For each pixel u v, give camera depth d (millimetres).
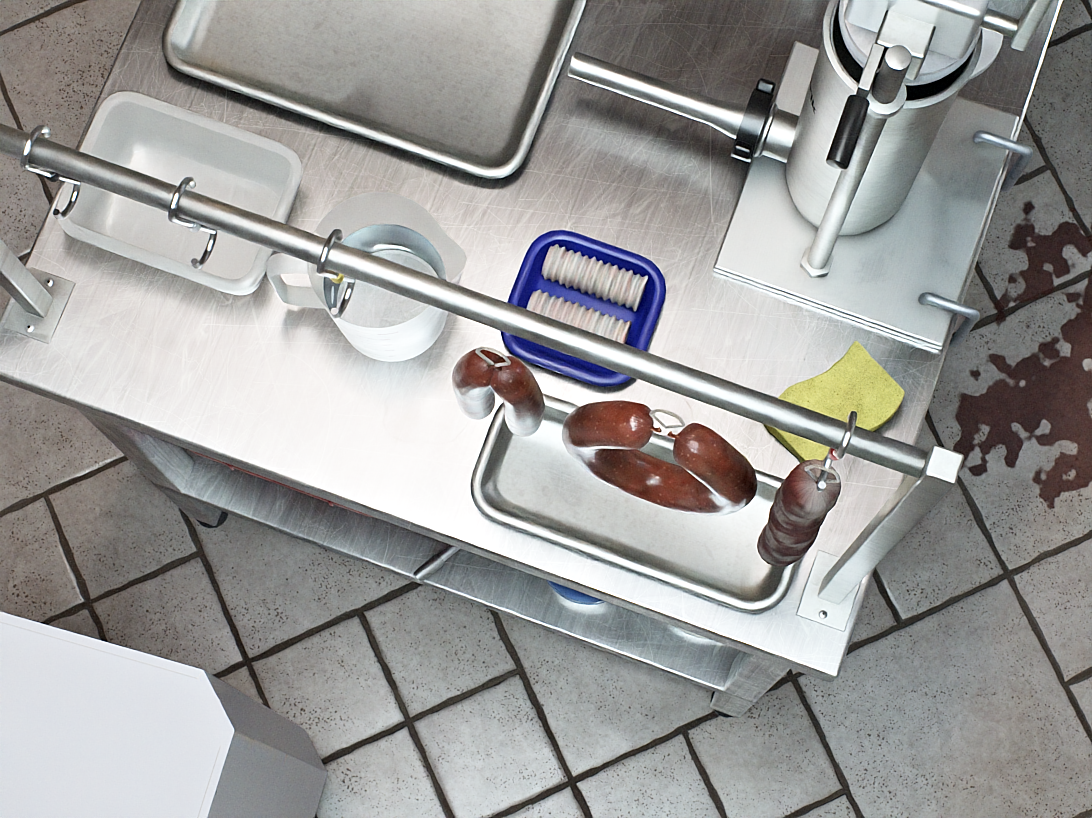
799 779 2598
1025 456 2695
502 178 1855
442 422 1802
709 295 1830
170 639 2637
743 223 1833
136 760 1793
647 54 1882
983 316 2739
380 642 2637
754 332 1822
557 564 1774
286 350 1817
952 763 2603
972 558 2664
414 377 1812
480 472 1772
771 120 1768
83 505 2677
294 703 2619
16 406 2708
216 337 1820
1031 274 2752
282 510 2403
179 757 1794
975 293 2746
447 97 1870
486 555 1797
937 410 2709
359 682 2625
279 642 2637
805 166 1722
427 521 1782
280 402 1806
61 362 1814
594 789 2595
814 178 1720
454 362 1815
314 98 1869
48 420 2704
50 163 1291
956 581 2657
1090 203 2776
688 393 1260
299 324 1823
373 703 2619
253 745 1919
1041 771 2601
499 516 1763
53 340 1819
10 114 2803
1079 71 2820
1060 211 2773
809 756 2605
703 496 1529
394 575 2657
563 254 1805
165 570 2661
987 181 1842
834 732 2612
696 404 1807
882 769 2601
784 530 1500
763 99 1768
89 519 2673
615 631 2371
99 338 1819
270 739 2055
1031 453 2696
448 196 1850
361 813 2587
